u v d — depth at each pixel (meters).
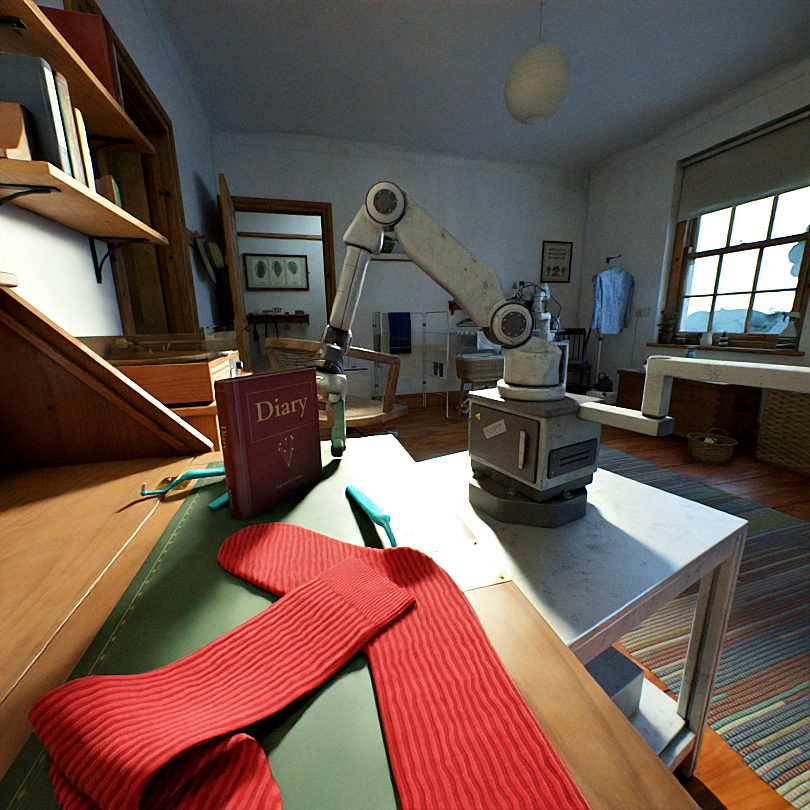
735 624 1.151
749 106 2.674
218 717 0.178
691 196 3.168
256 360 4.841
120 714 0.173
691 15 2.014
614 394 3.768
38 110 0.730
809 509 1.836
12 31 0.715
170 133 2.009
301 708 0.196
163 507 0.416
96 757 0.156
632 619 0.484
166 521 0.386
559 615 0.448
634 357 3.755
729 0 1.923
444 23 2.041
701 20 2.049
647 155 3.459
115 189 0.994
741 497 1.965
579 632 0.423
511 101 1.951
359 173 3.488
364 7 1.929
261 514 0.397
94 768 0.153
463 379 3.436
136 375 0.795
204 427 0.855
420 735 0.179
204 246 2.390
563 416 0.609
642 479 2.196
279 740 0.181
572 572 0.524
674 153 3.216
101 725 0.167
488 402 0.697
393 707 0.192
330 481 0.477
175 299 2.128
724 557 0.621
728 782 0.765
